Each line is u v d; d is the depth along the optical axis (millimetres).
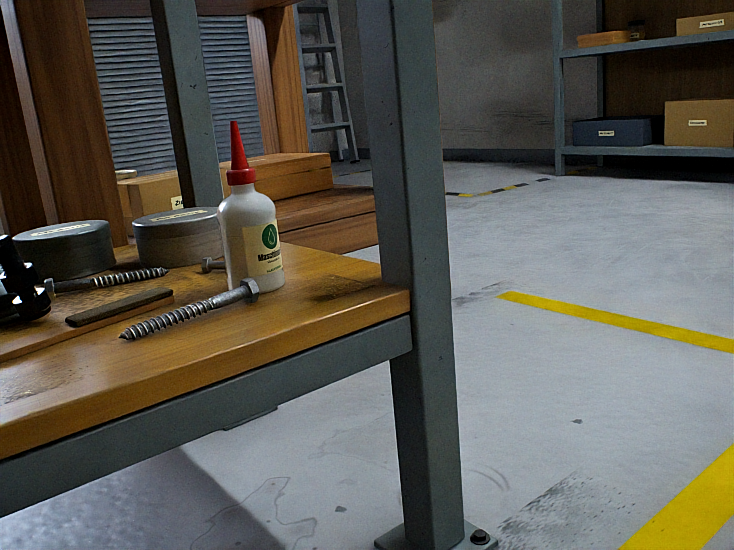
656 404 760
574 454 677
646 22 2507
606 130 2450
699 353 883
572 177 2568
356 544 573
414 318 474
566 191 2262
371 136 461
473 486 641
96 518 645
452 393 510
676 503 580
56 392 344
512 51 3070
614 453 671
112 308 453
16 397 342
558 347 953
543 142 3060
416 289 467
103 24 2604
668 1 2418
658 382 814
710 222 1617
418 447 509
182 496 671
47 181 763
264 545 583
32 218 1139
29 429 320
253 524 615
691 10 2359
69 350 408
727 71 2314
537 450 692
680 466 635
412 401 501
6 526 643
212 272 572
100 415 342
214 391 383
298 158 1179
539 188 2379
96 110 770
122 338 421
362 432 767
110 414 345
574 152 2544
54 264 588
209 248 614
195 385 374
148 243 603
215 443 774
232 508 643
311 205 1071
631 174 2505
